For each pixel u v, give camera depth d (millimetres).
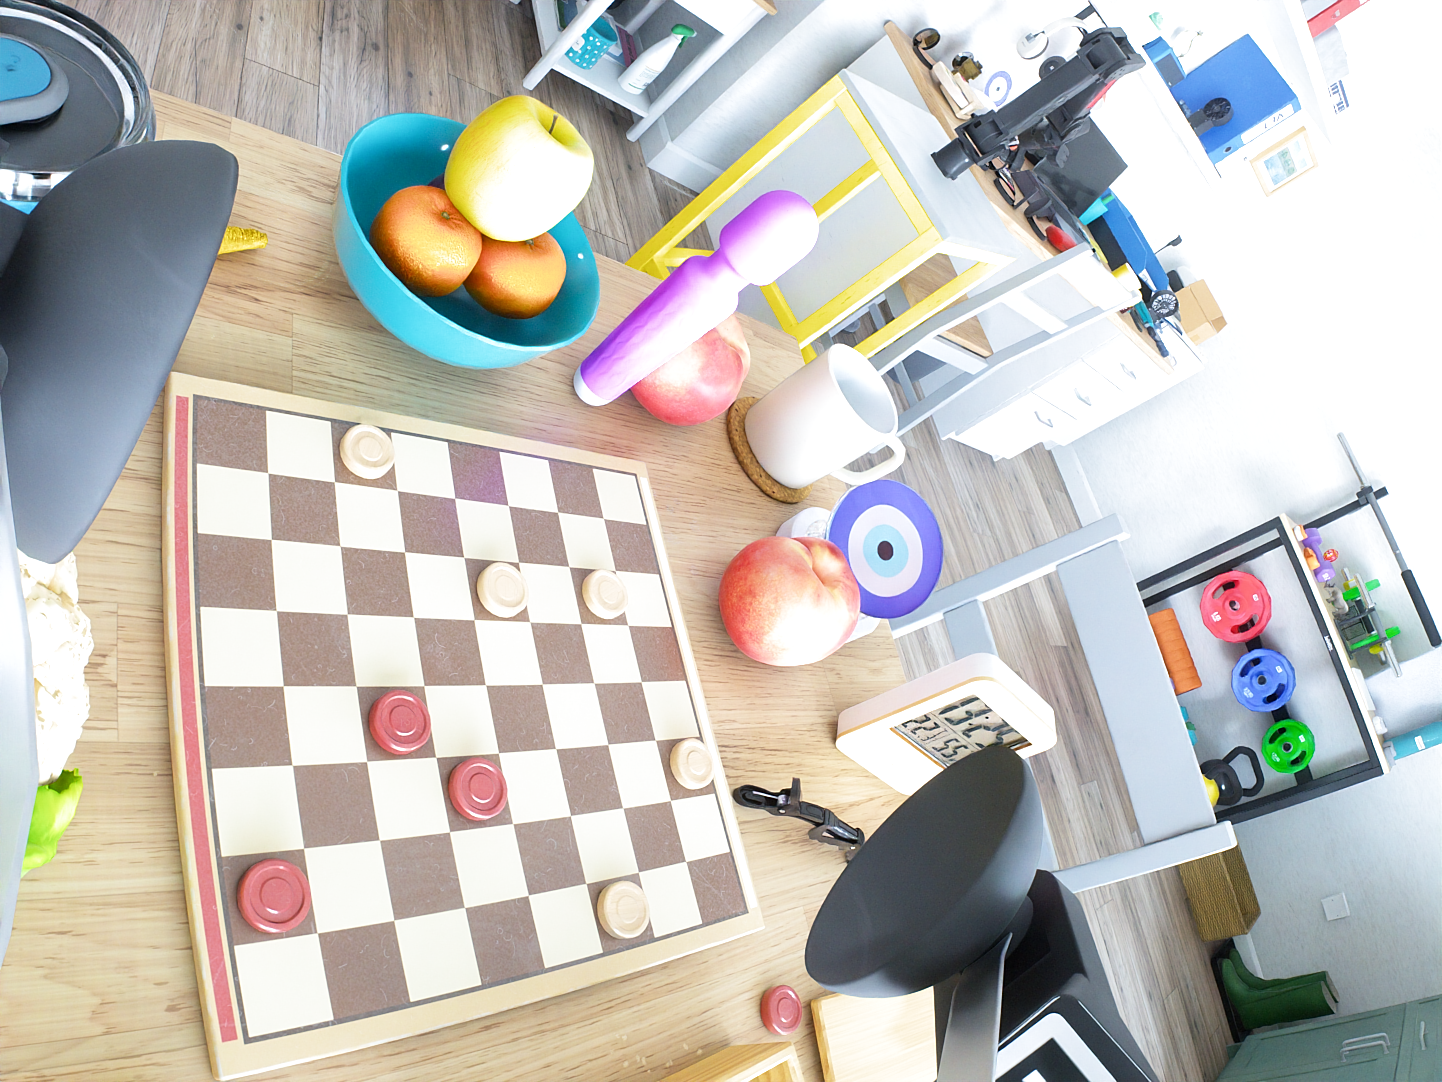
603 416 591
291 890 307
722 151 2385
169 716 314
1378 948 2684
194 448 360
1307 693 3013
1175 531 3453
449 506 454
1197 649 3334
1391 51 2431
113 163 59
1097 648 948
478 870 376
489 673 428
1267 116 2242
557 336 523
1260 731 3117
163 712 315
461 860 372
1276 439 3198
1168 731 879
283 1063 280
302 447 403
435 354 466
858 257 2057
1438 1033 1986
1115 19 1863
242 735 326
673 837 464
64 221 55
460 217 461
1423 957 2571
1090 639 956
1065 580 989
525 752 422
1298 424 3141
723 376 582
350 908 327
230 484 367
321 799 339
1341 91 2327
